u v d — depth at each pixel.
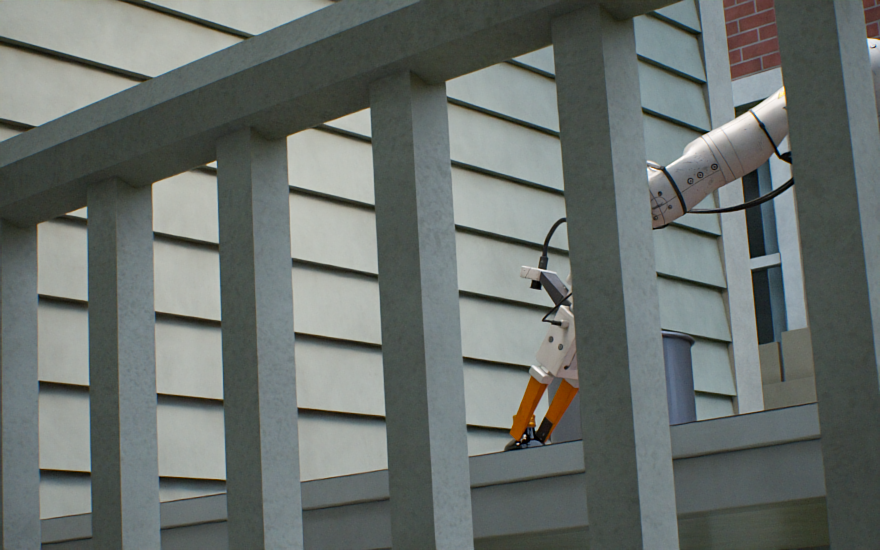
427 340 0.929
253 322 1.021
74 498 2.373
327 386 2.799
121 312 1.114
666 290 3.666
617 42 0.882
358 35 0.968
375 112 0.975
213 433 2.594
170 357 2.554
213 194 2.689
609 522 0.830
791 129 0.789
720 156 2.116
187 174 2.658
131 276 1.126
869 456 0.741
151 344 1.129
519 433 2.239
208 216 2.665
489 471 1.477
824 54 0.782
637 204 0.868
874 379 0.745
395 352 0.941
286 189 1.061
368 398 2.867
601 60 0.870
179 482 2.531
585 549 2.586
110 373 1.108
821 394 0.761
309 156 2.872
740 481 1.326
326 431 2.786
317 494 1.608
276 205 1.052
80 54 2.517
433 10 0.932
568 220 0.871
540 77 3.455
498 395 3.145
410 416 0.927
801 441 1.297
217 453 2.587
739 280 3.889
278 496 1.007
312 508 1.617
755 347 3.889
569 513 1.429
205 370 2.600
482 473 1.482
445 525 0.912
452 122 3.195
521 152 3.343
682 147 3.825
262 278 1.031
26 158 1.173
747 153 2.115
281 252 1.047
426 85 0.970
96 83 2.546
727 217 3.900
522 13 0.898
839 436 0.753
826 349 0.763
